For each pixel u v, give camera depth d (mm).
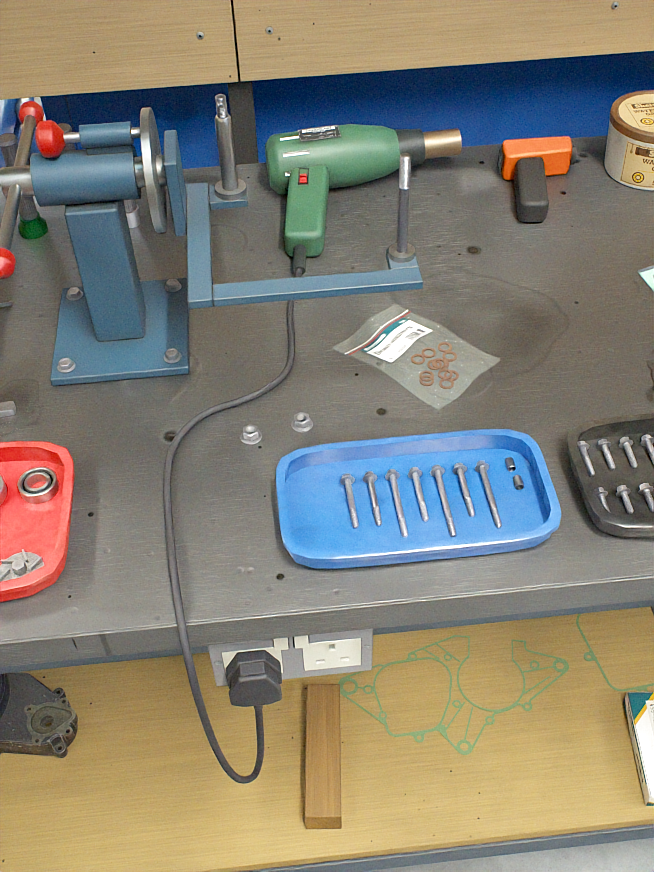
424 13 1117
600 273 1079
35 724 1428
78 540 844
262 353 1003
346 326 1029
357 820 1349
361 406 946
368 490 868
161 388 972
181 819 1357
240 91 1182
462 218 1158
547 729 1433
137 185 891
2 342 1027
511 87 1331
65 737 1416
